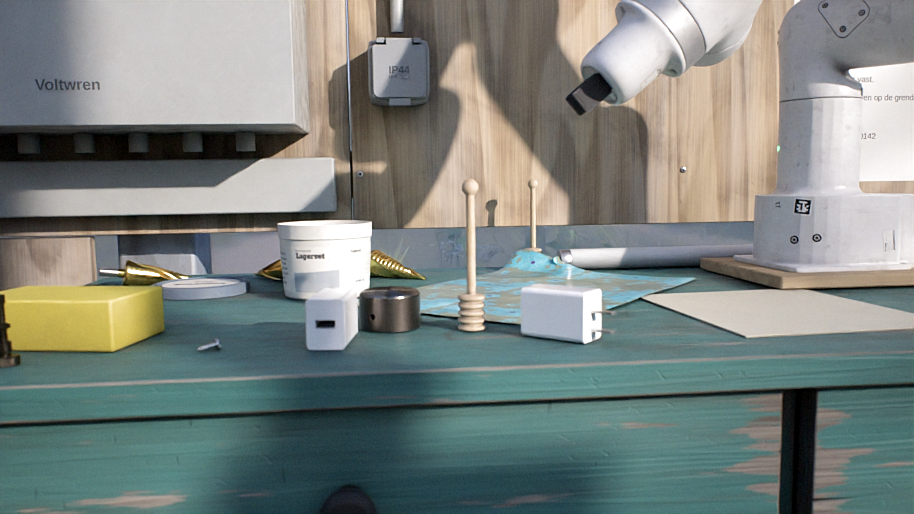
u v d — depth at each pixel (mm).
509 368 446
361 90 928
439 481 463
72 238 912
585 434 469
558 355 471
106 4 737
